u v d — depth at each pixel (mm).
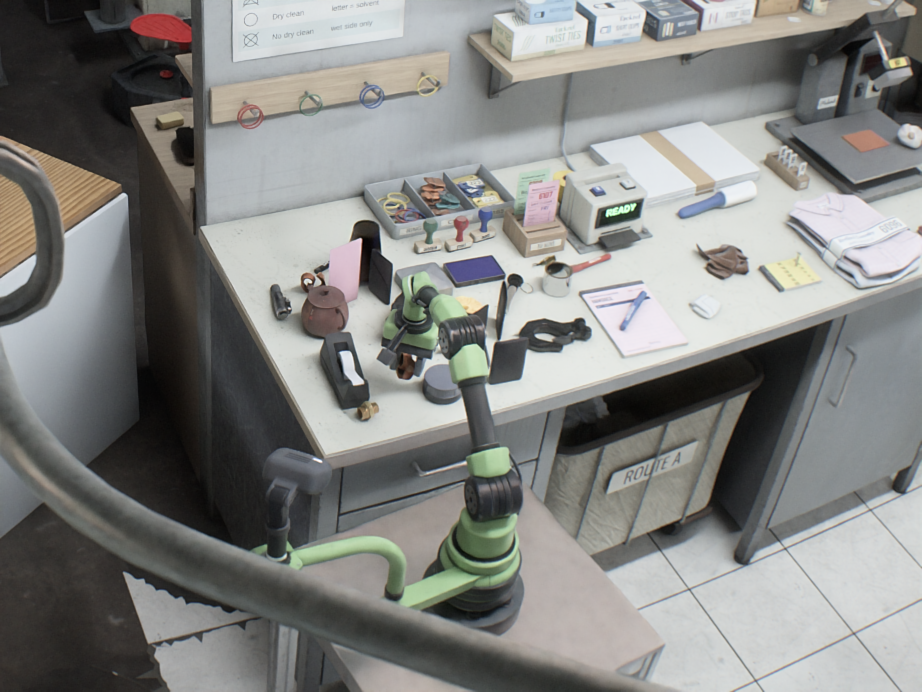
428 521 2192
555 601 2004
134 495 3265
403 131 2793
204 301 2886
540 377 2285
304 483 1671
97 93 5194
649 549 2981
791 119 3041
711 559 2926
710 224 2688
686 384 2972
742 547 2881
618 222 2618
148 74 5008
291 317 2477
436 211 2731
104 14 5258
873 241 2506
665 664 2657
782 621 2717
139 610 2923
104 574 3032
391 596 1834
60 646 2834
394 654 633
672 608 2804
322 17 2586
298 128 2710
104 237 3107
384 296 2493
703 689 2577
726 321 2389
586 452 2526
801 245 2598
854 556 2864
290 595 662
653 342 2337
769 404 2735
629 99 2944
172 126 3210
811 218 2608
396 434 2177
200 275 2882
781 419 2692
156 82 4959
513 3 2708
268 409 2484
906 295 2536
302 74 2631
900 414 2799
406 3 2631
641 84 2932
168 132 3194
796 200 2754
